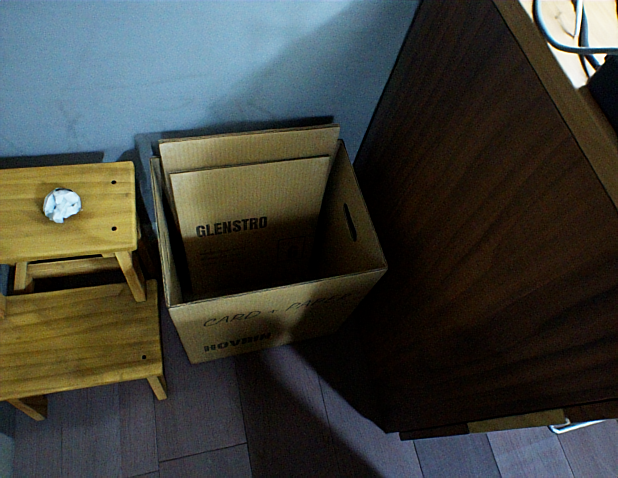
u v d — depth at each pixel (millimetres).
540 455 1036
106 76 638
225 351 951
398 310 847
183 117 750
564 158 422
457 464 995
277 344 1023
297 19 623
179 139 708
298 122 828
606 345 402
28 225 622
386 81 779
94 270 879
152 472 885
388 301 889
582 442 1068
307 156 819
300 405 996
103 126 726
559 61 415
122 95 677
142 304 818
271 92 742
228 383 990
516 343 524
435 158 650
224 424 950
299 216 940
